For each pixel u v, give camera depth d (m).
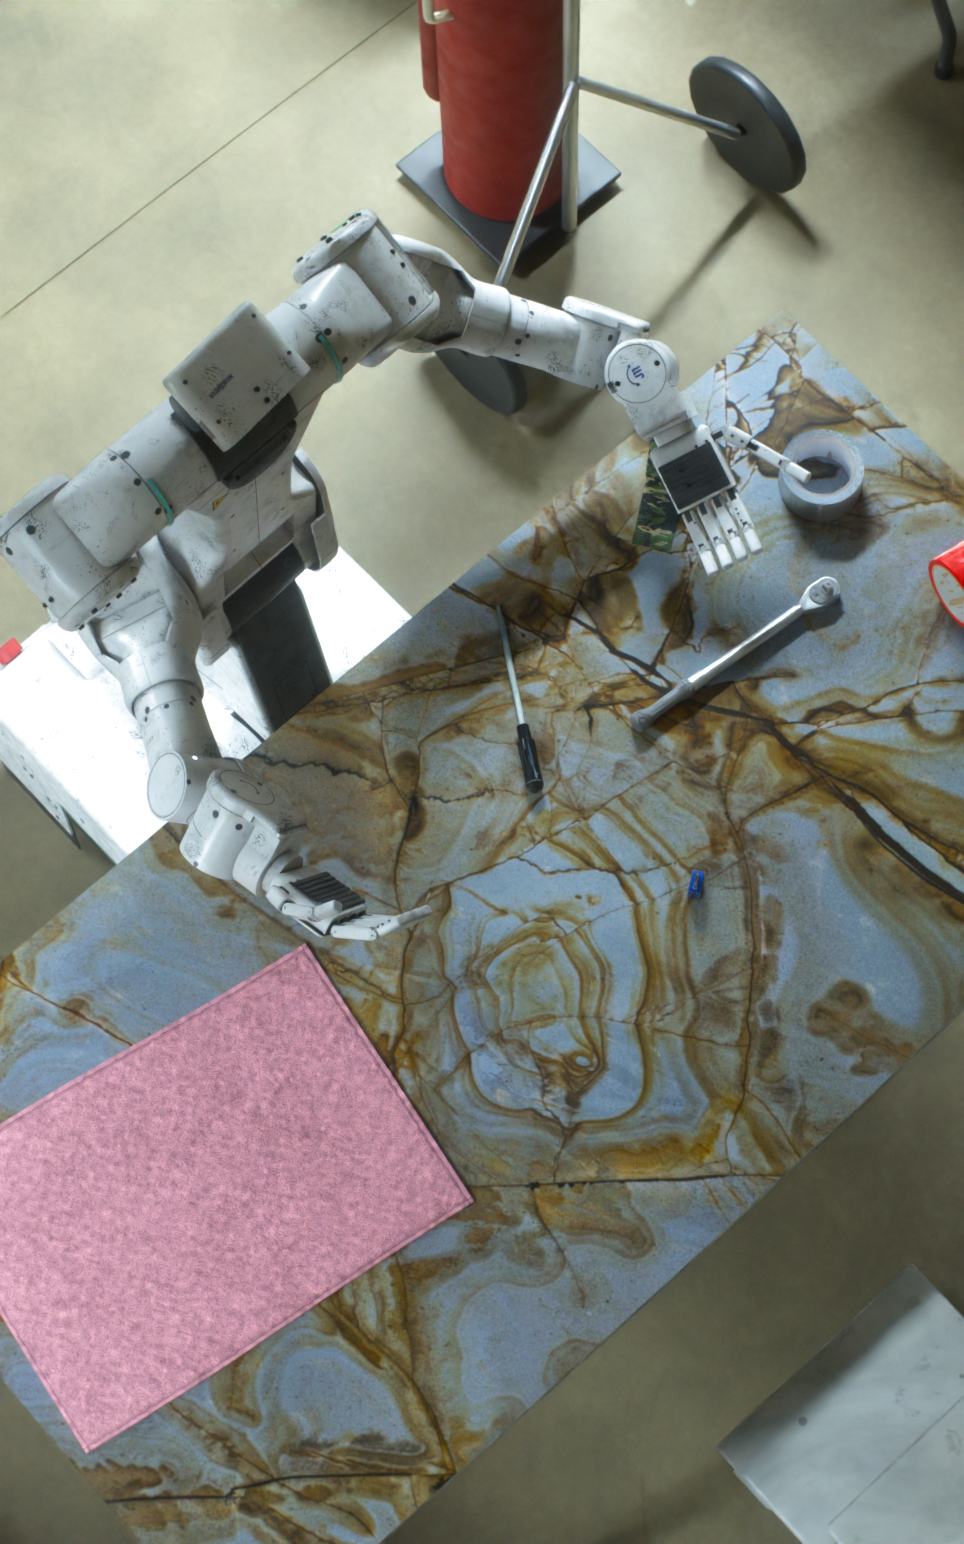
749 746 3.680
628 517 3.793
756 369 3.863
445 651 3.733
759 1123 3.513
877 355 4.739
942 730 3.682
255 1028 3.563
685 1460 4.137
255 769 3.683
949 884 3.611
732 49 4.950
